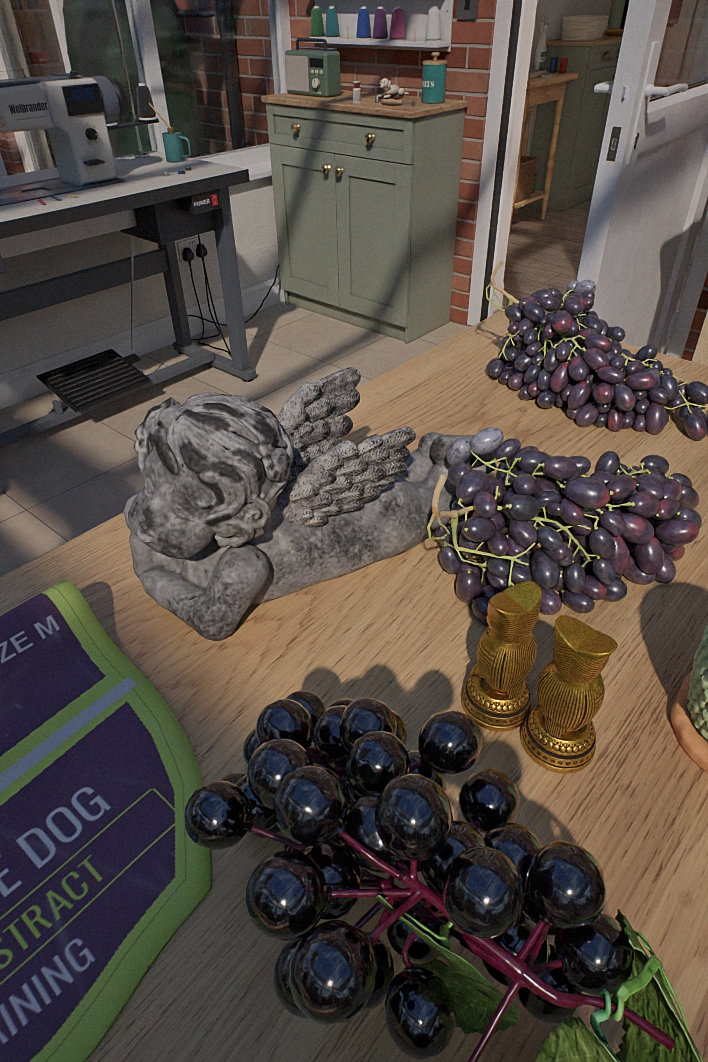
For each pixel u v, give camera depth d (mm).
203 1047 280
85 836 346
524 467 458
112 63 3156
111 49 3128
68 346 2738
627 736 390
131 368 2566
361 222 2883
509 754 382
